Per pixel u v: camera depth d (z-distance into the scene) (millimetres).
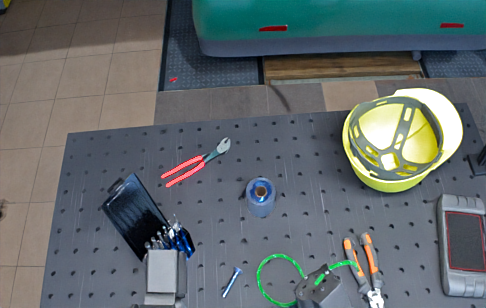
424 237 1008
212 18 1905
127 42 2624
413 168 1085
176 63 2506
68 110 2349
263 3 1853
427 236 1009
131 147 1181
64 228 1054
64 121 2307
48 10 2857
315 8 1875
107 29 2702
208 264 996
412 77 2432
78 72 2505
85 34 2689
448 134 975
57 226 1058
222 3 1850
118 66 2514
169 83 2423
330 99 2319
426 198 1064
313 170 1122
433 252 986
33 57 2603
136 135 1202
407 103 1051
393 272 966
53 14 2828
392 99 1049
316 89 2360
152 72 2474
